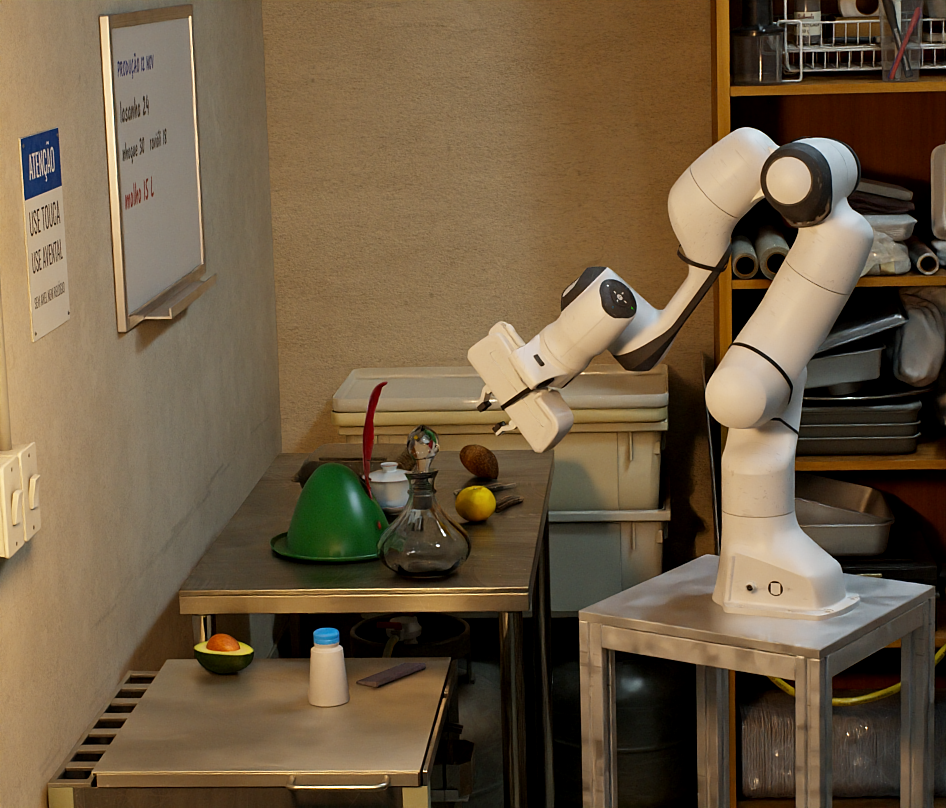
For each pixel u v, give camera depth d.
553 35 5.190
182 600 3.742
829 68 4.855
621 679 5.067
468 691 4.415
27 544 3.205
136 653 3.864
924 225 5.200
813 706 3.371
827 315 3.462
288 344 5.363
